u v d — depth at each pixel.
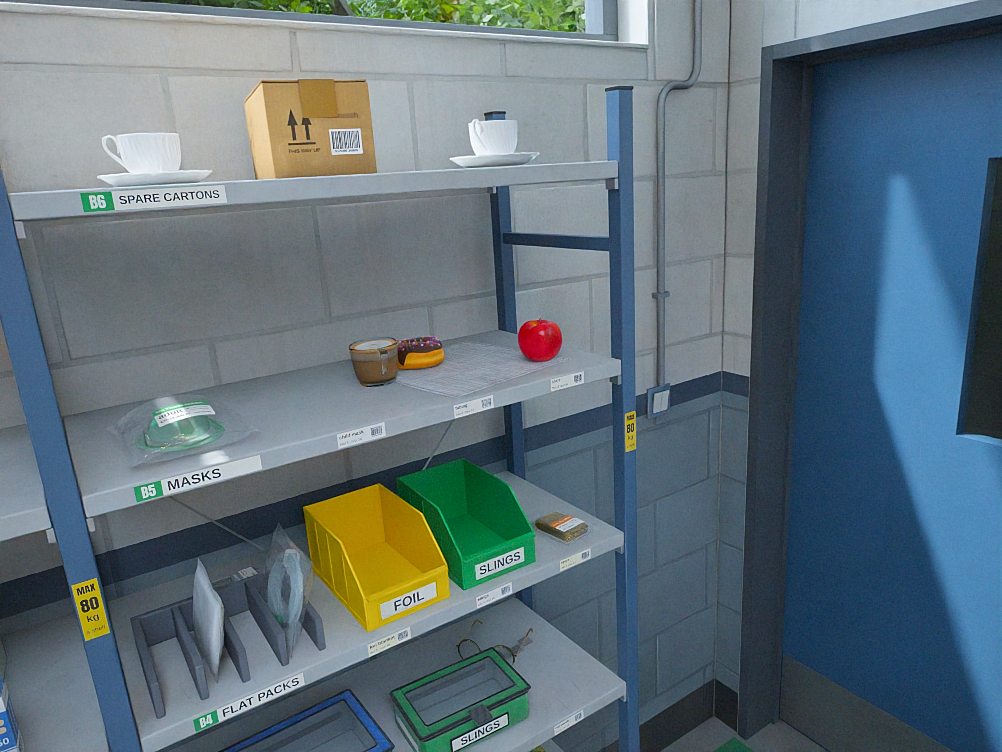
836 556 2.073
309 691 1.471
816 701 2.238
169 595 1.231
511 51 1.500
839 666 2.141
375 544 1.349
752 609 2.186
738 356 2.035
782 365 2.029
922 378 1.766
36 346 0.760
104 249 1.152
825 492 2.061
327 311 1.385
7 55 1.036
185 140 1.188
